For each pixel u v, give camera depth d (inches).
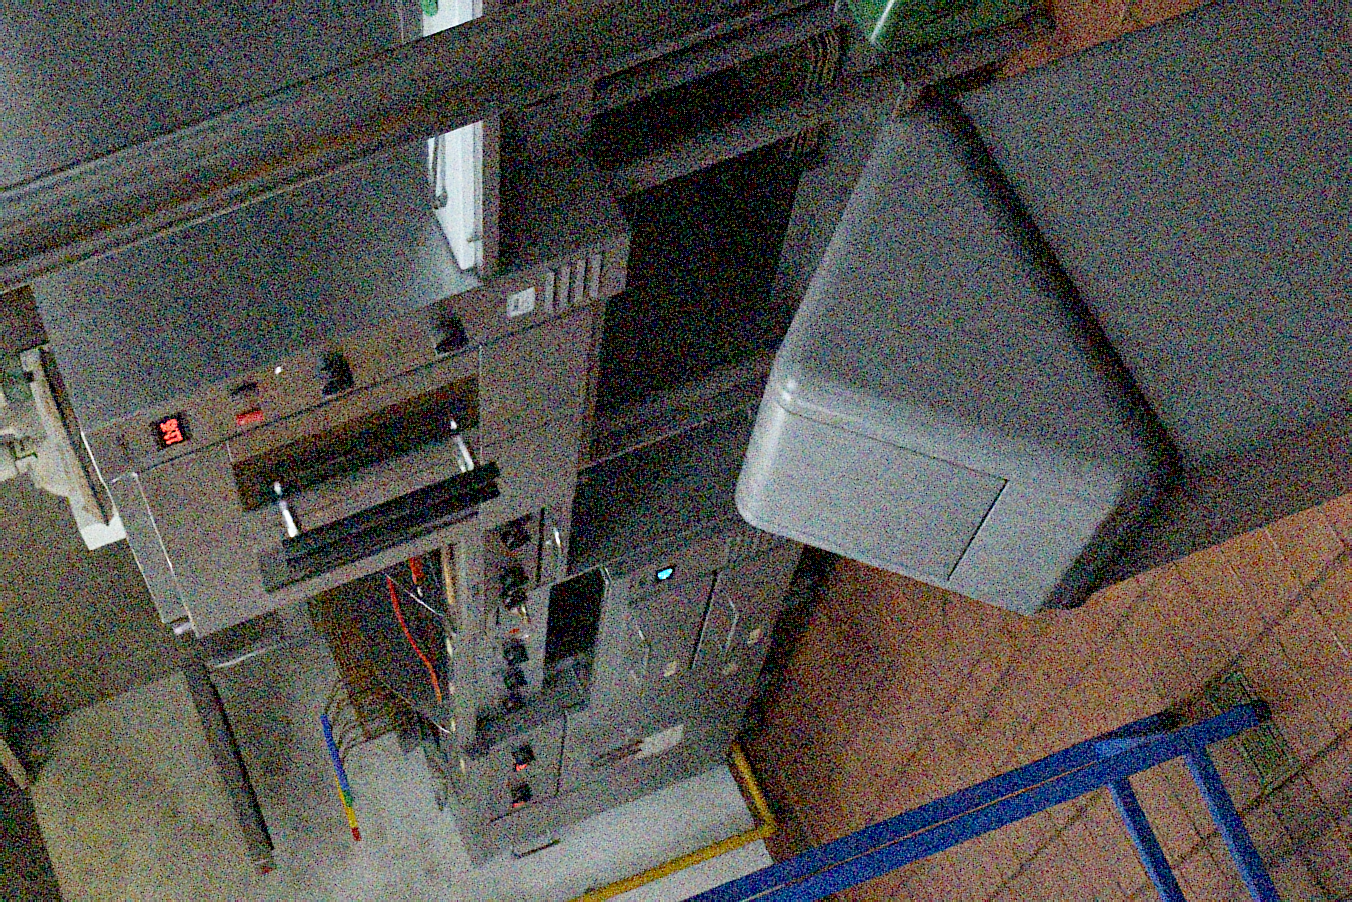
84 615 228.51
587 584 177.06
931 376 69.49
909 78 116.34
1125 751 121.86
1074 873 161.64
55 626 228.28
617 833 240.22
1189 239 70.88
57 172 21.52
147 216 21.35
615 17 21.69
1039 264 70.71
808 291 72.01
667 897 236.30
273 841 243.73
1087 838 156.53
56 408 119.82
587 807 234.50
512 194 114.72
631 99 114.55
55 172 21.54
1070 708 150.89
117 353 112.52
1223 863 135.16
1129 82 73.92
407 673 200.40
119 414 110.78
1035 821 166.01
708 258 153.15
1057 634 148.33
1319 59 73.60
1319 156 71.85
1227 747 128.67
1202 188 71.72
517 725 198.17
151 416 111.62
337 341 111.78
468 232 108.73
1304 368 68.34
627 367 149.67
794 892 119.41
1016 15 17.91
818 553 197.35
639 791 236.88
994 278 70.91
